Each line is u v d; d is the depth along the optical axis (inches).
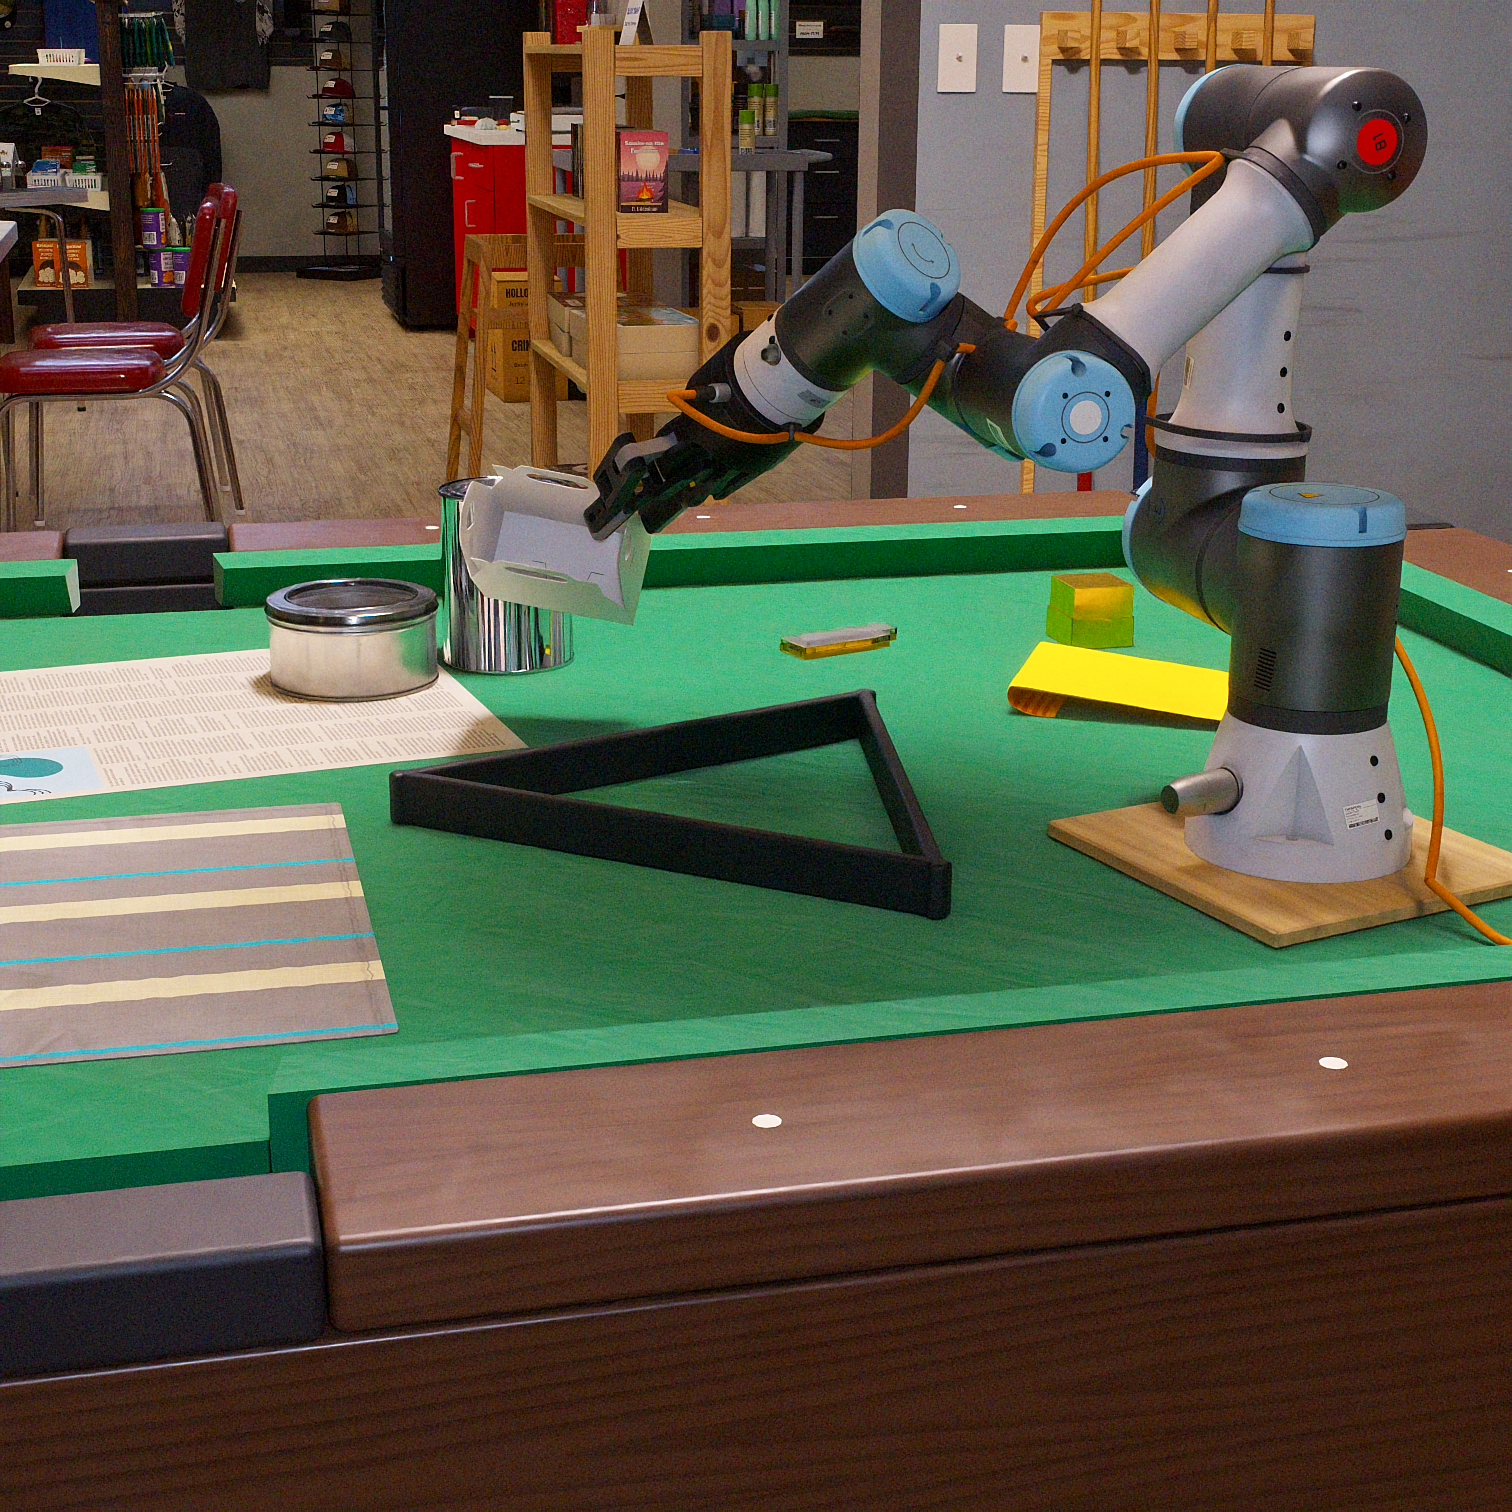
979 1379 35.67
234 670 68.14
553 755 56.61
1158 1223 35.64
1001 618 75.23
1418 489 176.63
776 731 60.29
